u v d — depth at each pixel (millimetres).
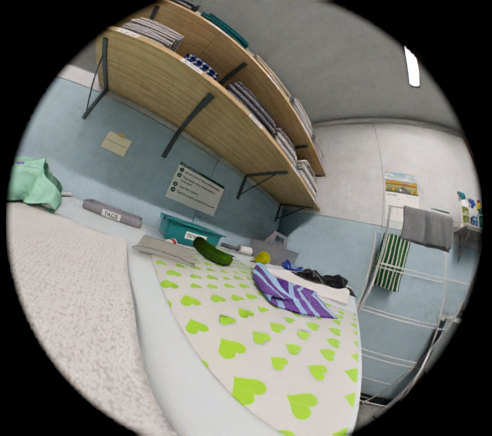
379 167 724
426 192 397
